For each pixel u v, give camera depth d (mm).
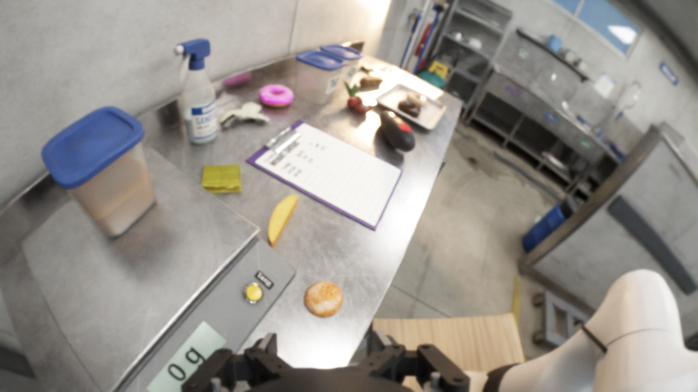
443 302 1428
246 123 646
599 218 1173
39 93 226
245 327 308
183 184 391
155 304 258
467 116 3580
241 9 546
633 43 1750
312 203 520
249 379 132
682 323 912
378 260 467
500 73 2620
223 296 312
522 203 2399
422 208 590
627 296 169
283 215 452
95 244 273
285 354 320
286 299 377
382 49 1641
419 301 1402
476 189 2313
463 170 2475
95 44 285
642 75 1866
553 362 216
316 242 461
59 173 187
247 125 641
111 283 250
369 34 1321
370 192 576
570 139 2542
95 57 300
